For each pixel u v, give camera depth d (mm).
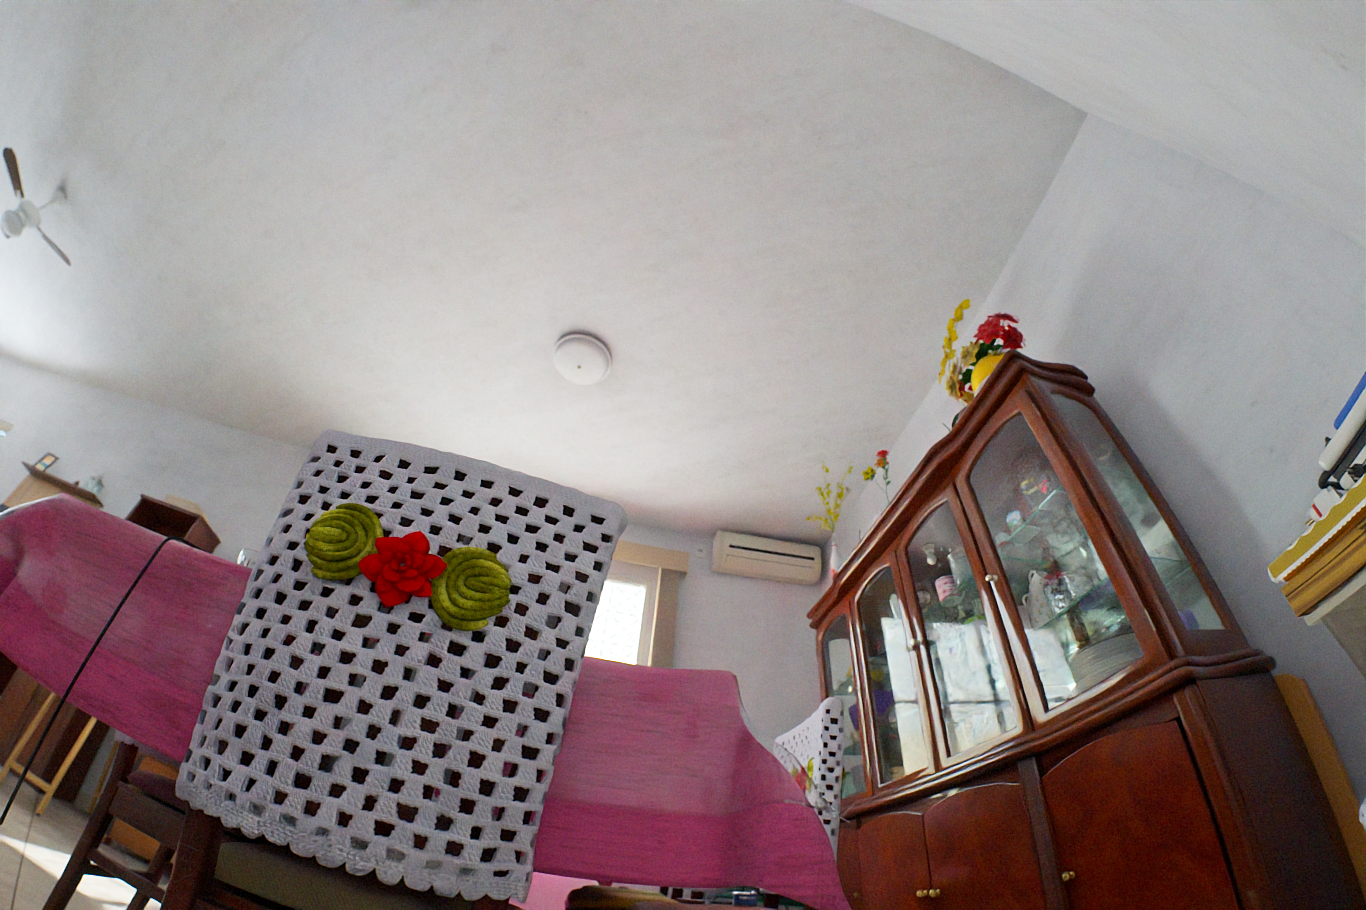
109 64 1488
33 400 2706
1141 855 657
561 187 2173
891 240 2289
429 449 613
